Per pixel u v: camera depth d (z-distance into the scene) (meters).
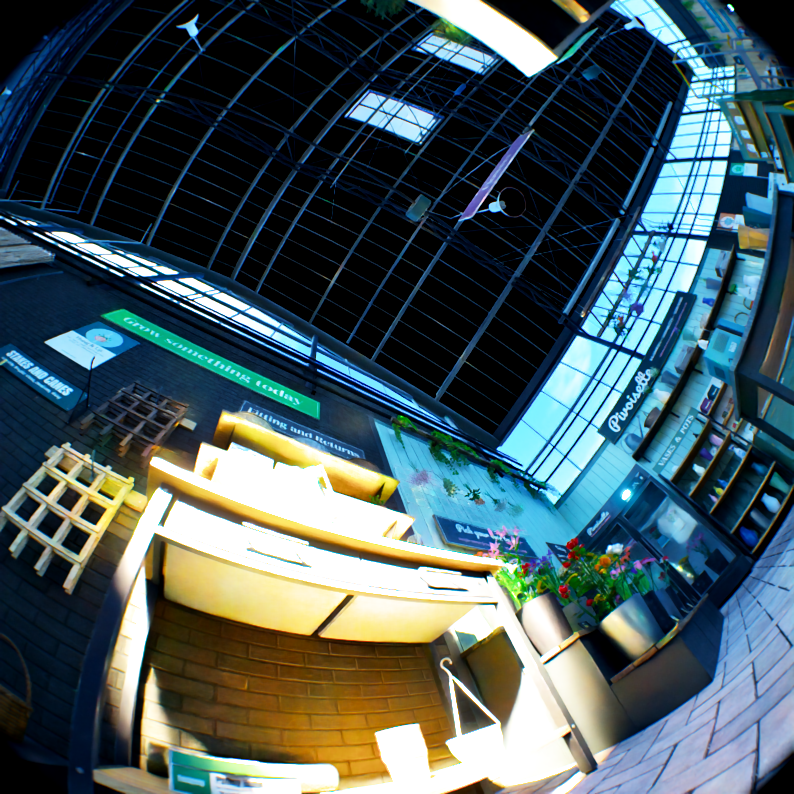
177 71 2.288
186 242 4.850
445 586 0.887
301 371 3.846
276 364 2.960
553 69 3.562
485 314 5.850
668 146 3.937
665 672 0.485
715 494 2.406
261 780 0.215
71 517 0.595
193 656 0.615
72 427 0.916
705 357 1.342
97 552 0.648
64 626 0.360
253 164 4.630
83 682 0.148
